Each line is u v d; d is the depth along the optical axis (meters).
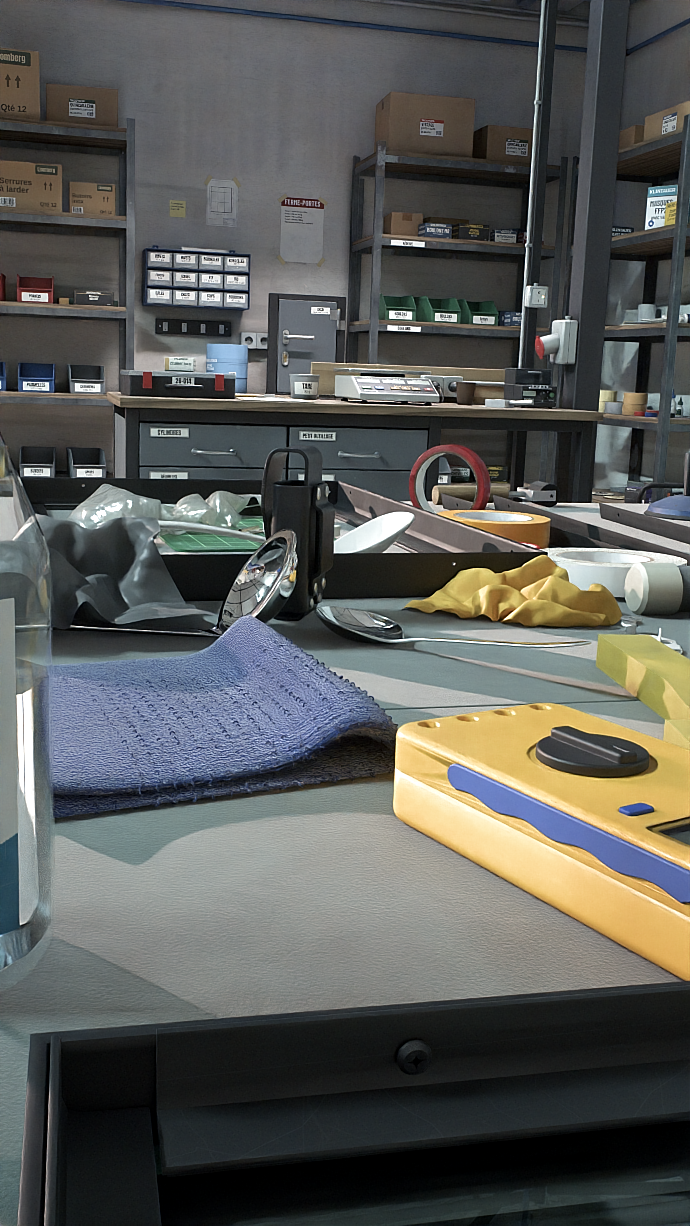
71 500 1.436
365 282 5.954
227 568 0.895
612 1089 0.265
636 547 1.197
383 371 4.039
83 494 1.439
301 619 0.843
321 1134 0.246
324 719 0.520
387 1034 0.259
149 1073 0.252
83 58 5.437
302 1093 0.257
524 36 5.913
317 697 0.540
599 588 0.862
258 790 0.492
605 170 4.109
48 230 5.533
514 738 0.453
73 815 0.463
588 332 4.208
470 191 5.996
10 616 0.309
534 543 1.202
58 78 5.428
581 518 1.524
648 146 4.940
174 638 0.769
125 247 5.635
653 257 5.794
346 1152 0.242
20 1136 0.271
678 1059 0.276
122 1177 0.230
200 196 5.680
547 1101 0.260
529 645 0.678
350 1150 0.242
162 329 5.737
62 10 5.378
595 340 4.221
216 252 5.582
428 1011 0.261
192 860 0.425
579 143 6.087
